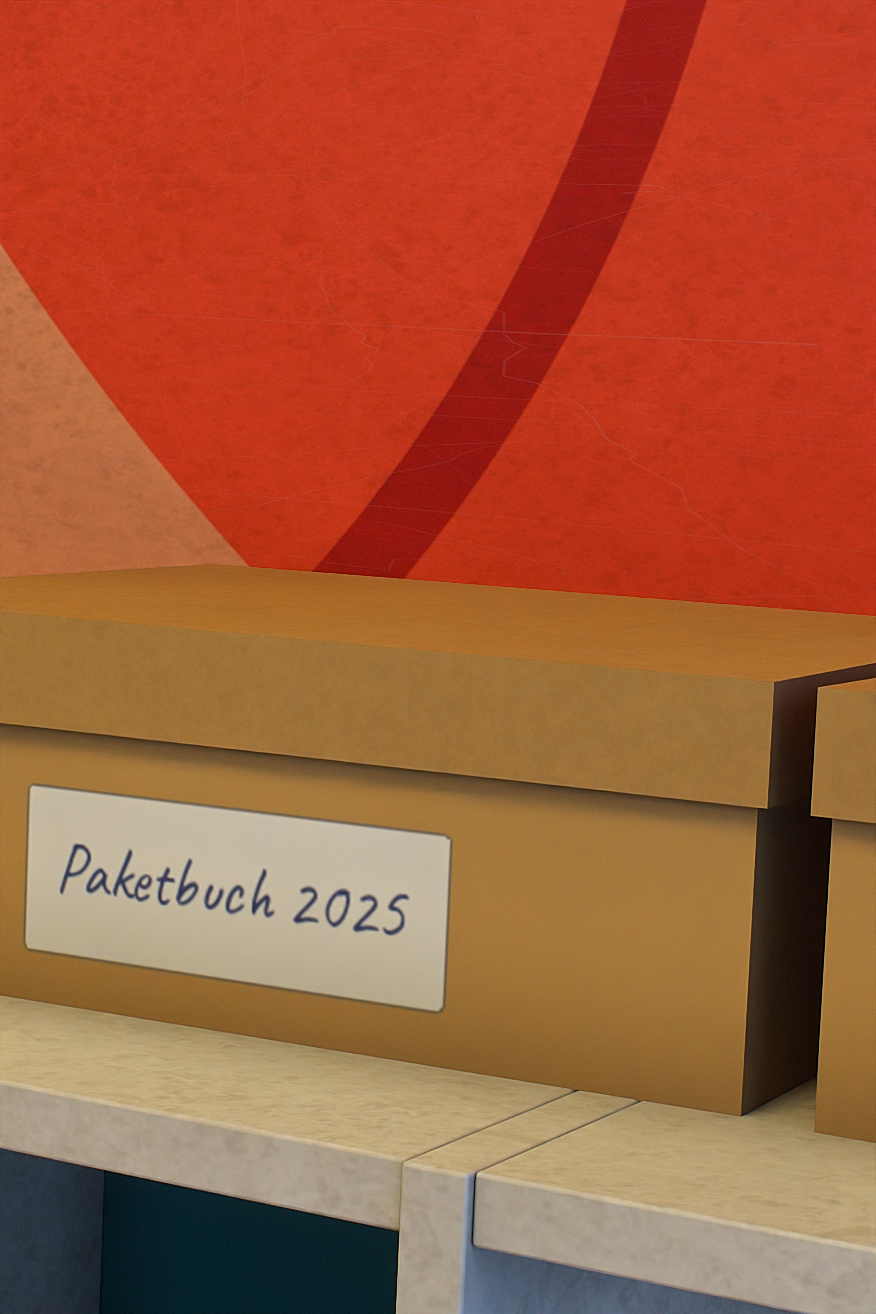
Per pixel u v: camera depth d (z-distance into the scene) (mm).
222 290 1309
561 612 1024
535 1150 777
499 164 1237
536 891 849
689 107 1192
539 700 839
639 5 1200
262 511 1305
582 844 841
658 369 1206
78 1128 815
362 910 876
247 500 1309
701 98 1189
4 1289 1295
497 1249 752
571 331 1225
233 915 897
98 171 1338
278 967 890
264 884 891
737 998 822
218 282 1310
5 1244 1293
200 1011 904
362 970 877
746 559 1192
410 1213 760
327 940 882
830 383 1170
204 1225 1329
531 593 1112
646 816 831
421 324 1260
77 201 1345
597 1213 737
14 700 924
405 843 867
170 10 1313
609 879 838
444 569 1262
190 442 1322
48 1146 821
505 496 1245
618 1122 811
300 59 1282
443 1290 757
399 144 1260
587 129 1215
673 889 829
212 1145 793
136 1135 806
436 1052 867
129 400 1337
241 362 1306
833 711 794
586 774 834
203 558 1322
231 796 894
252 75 1294
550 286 1228
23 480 1370
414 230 1259
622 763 828
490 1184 751
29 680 921
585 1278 817
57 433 1358
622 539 1219
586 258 1219
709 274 1192
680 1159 775
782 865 836
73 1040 881
